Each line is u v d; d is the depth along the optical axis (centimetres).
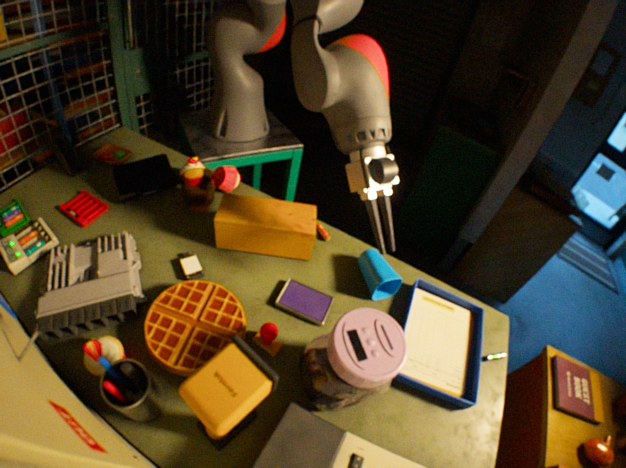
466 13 213.2
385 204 51.2
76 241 56.1
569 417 51.6
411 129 307.4
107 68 238.3
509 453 56.8
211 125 96.3
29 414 11.6
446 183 169.1
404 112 299.7
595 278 236.5
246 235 60.4
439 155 161.2
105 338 40.2
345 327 38.1
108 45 76.4
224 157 91.1
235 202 61.4
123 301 45.8
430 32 238.9
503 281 179.4
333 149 287.9
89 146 80.6
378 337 38.1
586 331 185.0
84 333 43.7
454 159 158.3
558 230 142.1
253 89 90.3
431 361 53.4
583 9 81.2
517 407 64.8
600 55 176.1
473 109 193.6
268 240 61.4
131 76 90.2
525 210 146.6
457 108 185.1
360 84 42.6
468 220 167.4
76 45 182.7
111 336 44.9
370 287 61.3
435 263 204.7
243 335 47.5
